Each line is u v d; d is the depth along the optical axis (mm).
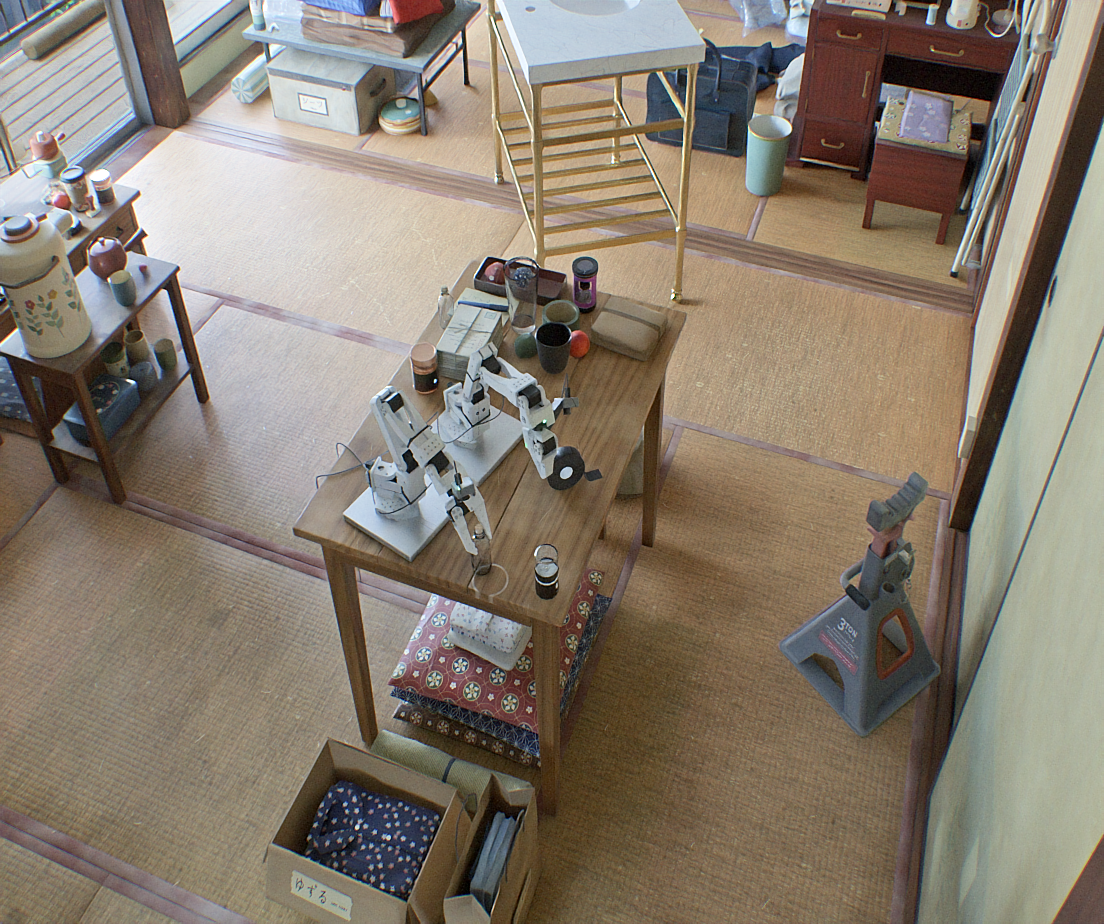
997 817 1676
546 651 2092
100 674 2743
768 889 2340
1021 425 2486
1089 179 2268
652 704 2664
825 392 3453
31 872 2386
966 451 2912
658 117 4464
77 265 3480
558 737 2306
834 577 2933
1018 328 2614
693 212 4179
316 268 3952
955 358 3560
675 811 2468
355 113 4547
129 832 2448
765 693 2683
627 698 2676
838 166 4333
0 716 2661
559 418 2324
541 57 3151
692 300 3795
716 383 3488
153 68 4513
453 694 2500
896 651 2765
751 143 4147
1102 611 1320
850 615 2589
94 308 3018
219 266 3966
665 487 3171
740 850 2402
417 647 2585
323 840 2226
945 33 3853
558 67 3138
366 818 2272
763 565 2965
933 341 3622
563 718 2597
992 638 2066
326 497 2171
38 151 3625
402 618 2855
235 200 4275
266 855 2250
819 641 2674
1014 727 1692
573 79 3191
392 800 2305
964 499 2973
